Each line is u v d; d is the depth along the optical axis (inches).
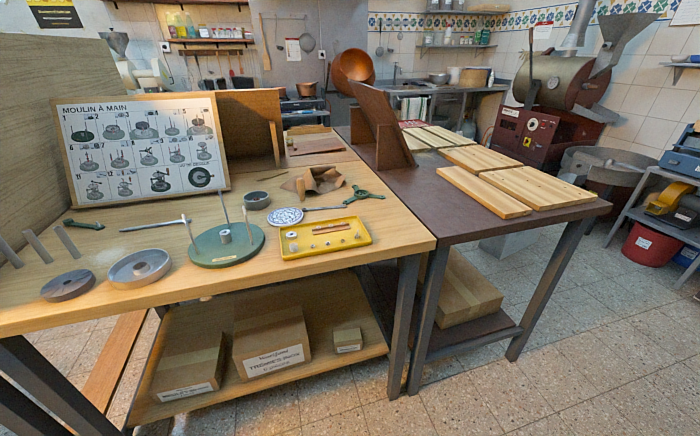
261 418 44.11
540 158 94.15
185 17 102.20
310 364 41.08
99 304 20.96
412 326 46.56
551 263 40.09
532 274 71.59
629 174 73.75
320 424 43.34
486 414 44.39
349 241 27.30
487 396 46.66
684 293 65.77
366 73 118.15
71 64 38.61
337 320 47.69
